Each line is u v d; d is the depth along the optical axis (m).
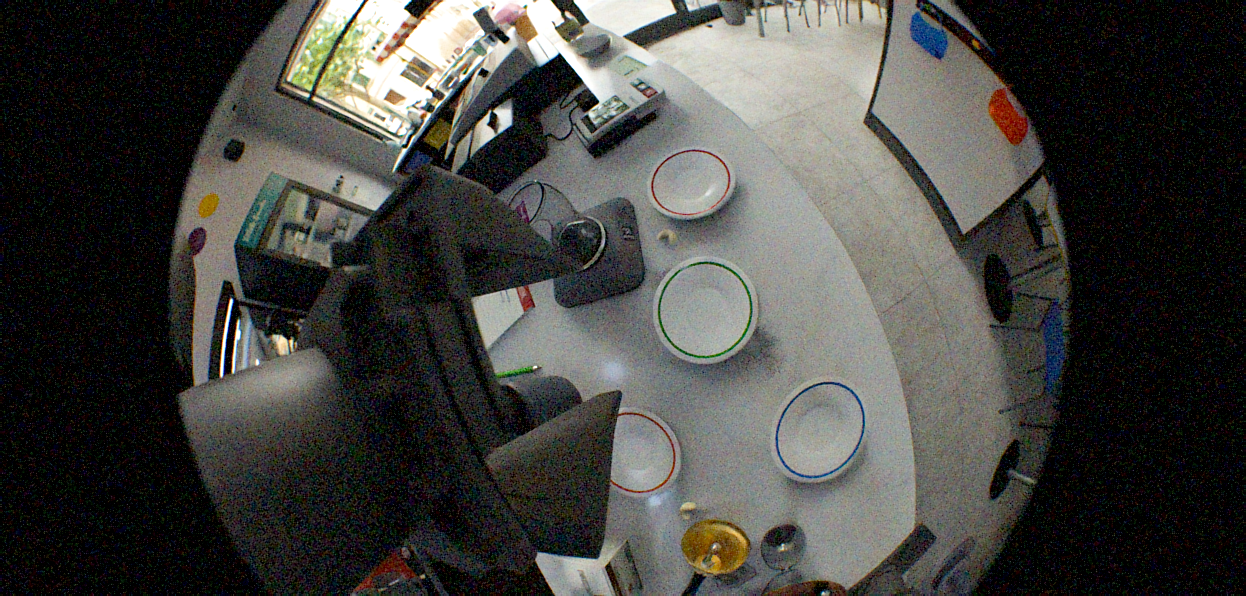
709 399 0.269
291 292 0.708
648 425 0.283
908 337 0.695
